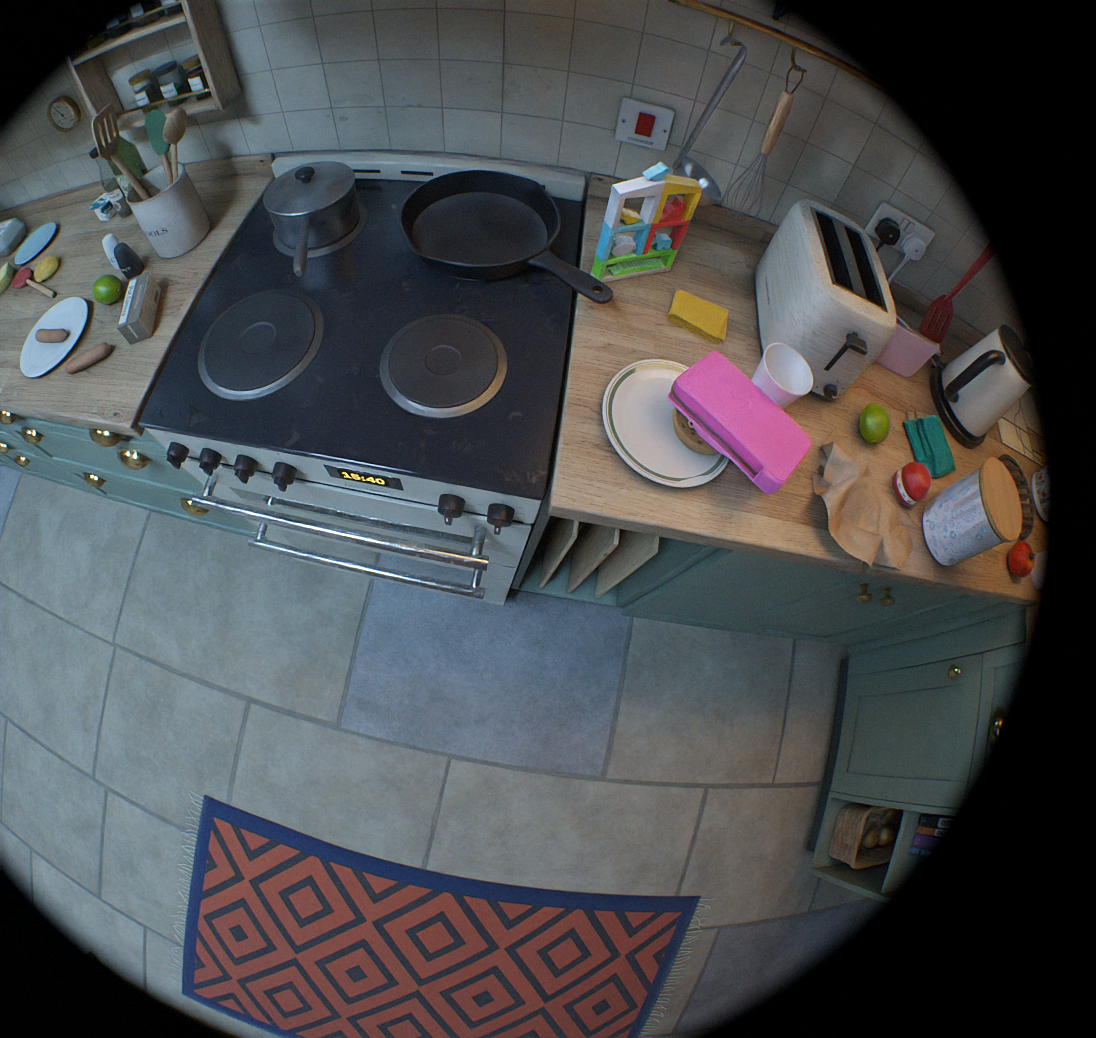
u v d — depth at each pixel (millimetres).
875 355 534
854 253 571
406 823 1261
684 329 703
